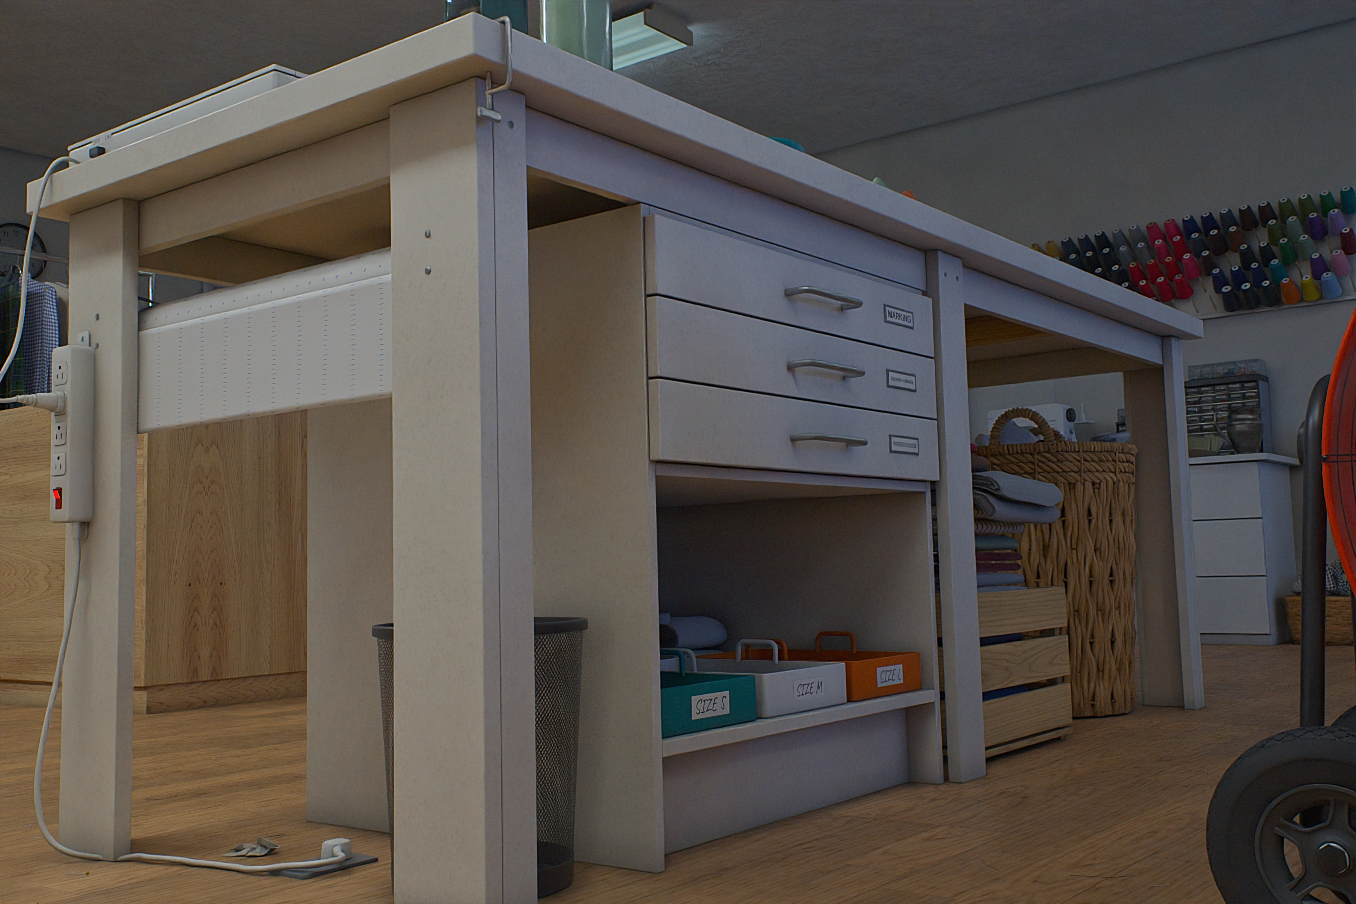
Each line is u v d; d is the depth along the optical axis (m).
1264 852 1.150
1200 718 2.925
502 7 1.397
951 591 2.171
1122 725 2.830
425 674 1.389
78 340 1.852
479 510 1.354
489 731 1.337
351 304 1.542
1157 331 3.108
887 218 2.015
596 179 1.572
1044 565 2.967
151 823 1.995
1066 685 2.634
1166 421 3.208
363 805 1.893
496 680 1.350
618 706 1.616
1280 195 5.748
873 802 1.992
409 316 1.436
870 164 6.998
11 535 4.103
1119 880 1.487
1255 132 5.826
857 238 2.057
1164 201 6.047
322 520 1.987
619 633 1.622
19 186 6.856
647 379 1.622
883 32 5.579
